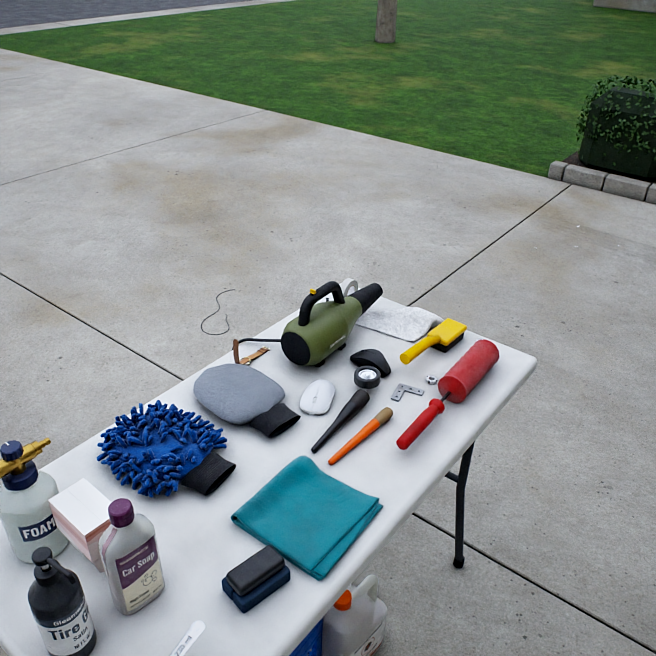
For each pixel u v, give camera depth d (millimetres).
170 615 976
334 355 1566
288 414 1336
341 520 1121
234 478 1218
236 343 1469
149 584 971
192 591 1012
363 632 1557
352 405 1360
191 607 989
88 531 942
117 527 895
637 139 4524
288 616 980
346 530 1101
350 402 1367
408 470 1247
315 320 1475
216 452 1276
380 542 1115
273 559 1008
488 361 1474
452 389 1396
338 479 1223
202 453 1225
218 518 1137
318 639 1534
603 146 4725
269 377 1486
